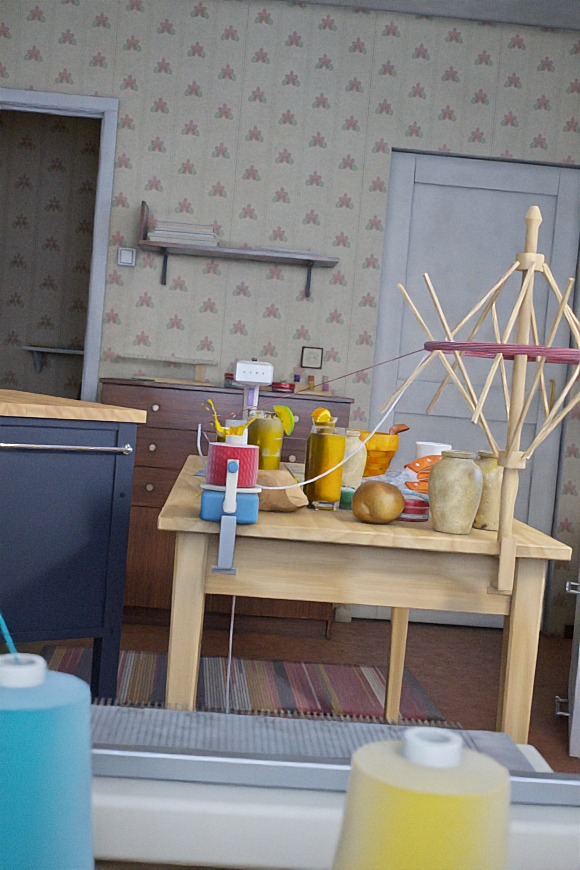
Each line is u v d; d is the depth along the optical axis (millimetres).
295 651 4180
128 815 631
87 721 505
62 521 2355
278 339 4696
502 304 4808
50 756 480
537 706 3708
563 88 4703
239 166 4655
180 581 1792
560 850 644
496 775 456
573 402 1728
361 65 4659
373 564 1820
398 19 4657
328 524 1825
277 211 4671
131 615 4398
